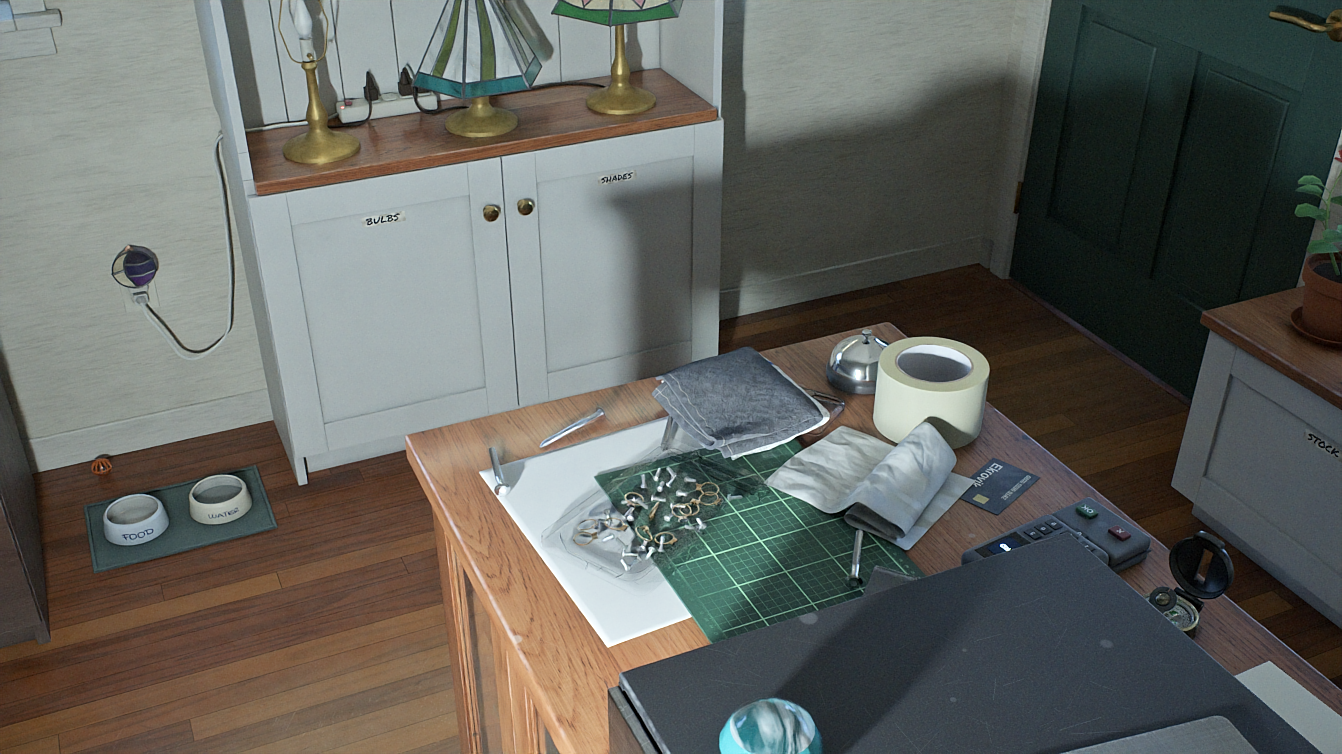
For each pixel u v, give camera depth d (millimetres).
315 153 2614
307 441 2859
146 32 2620
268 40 2696
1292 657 1163
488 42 2625
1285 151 2784
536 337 2966
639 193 2899
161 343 2952
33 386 2882
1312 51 2657
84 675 2439
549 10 2907
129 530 2734
